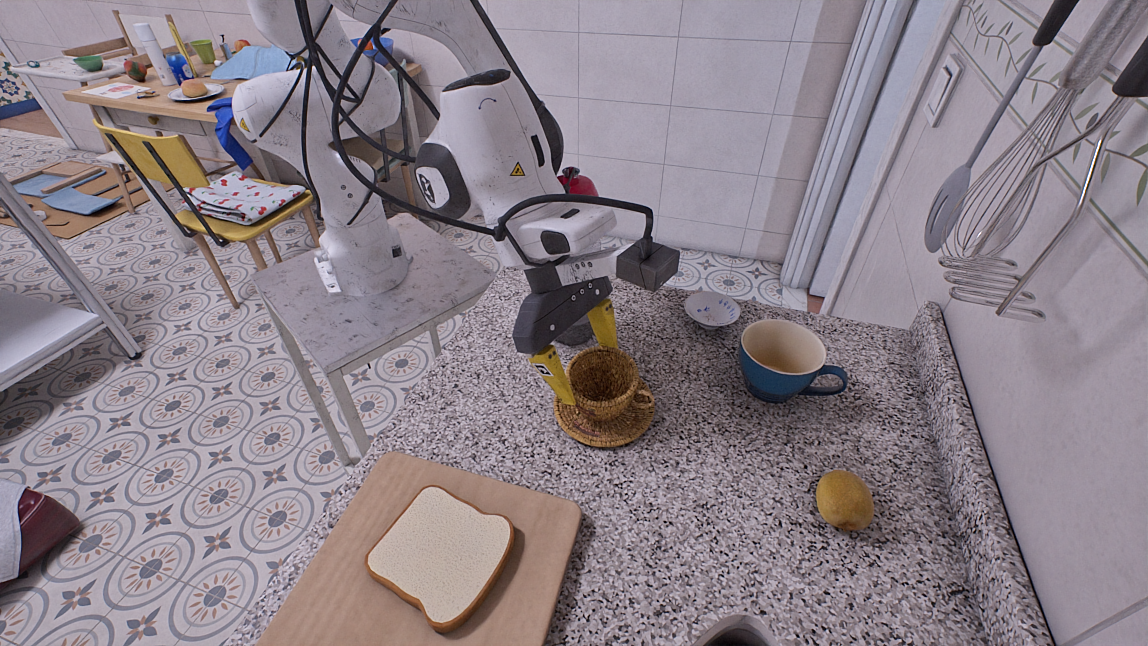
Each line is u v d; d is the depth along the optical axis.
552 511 0.515
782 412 0.618
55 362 2.072
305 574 0.476
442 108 0.494
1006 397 0.502
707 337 0.721
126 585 1.403
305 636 0.437
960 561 0.483
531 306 0.540
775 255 2.401
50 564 1.458
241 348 2.098
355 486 0.562
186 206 1.994
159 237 2.787
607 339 0.622
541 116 0.592
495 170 0.484
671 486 0.550
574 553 0.499
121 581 1.412
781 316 0.749
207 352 2.087
